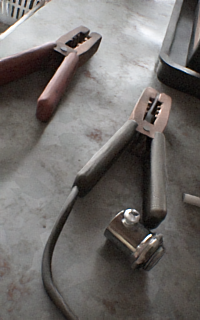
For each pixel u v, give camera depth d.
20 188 0.235
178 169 0.290
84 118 0.298
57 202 0.236
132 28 0.432
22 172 0.244
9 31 1.467
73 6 0.428
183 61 0.406
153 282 0.217
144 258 0.201
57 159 0.261
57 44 0.320
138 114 0.287
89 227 0.230
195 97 0.366
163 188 0.238
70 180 0.251
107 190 0.255
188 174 0.289
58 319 0.187
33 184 0.240
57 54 0.325
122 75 0.357
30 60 0.298
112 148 0.249
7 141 0.258
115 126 0.303
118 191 0.257
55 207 0.233
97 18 0.424
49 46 0.312
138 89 0.349
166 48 0.360
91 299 0.199
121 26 0.428
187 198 0.262
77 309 0.193
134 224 0.213
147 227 0.237
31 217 0.223
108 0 0.468
